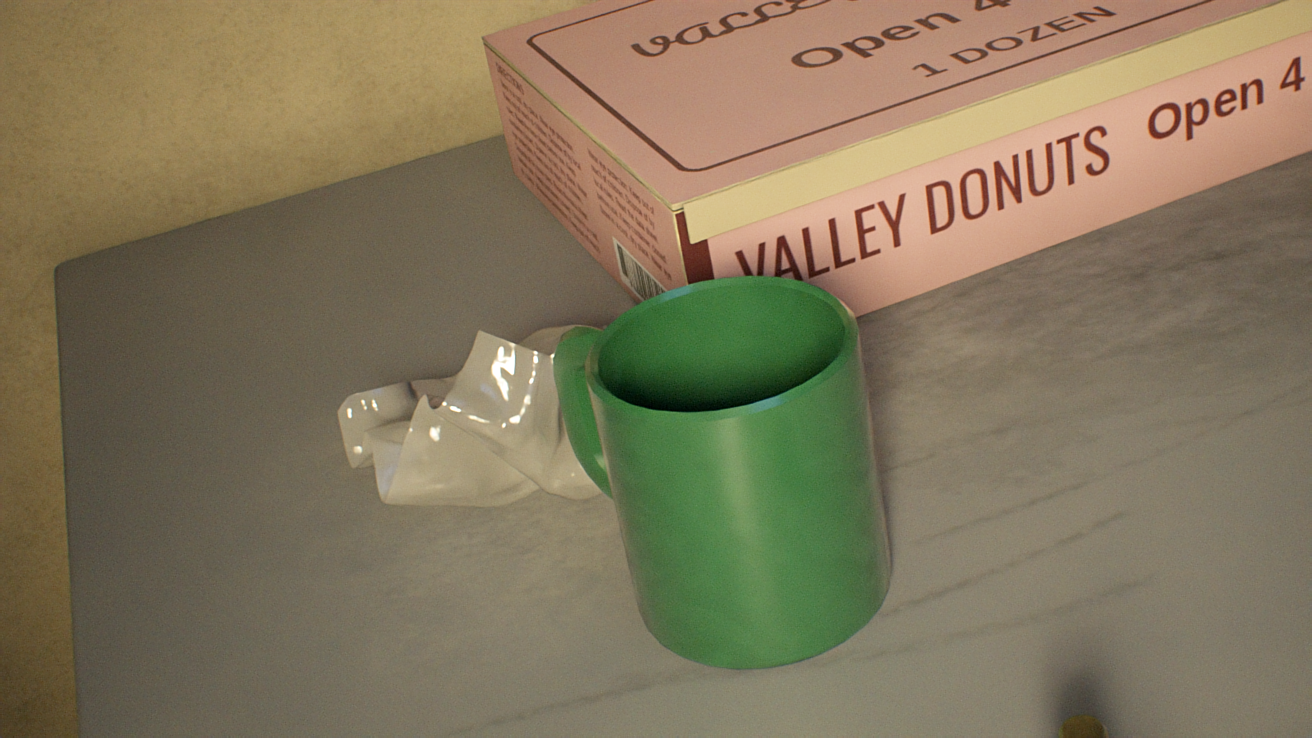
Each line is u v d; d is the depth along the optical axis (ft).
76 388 2.612
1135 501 1.946
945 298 2.404
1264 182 2.535
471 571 2.045
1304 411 2.037
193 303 2.796
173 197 3.092
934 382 2.226
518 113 2.840
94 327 2.781
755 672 1.809
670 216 2.243
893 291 2.405
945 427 2.134
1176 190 2.526
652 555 1.781
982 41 2.516
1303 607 1.753
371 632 1.977
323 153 3.145
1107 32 2.466
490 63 2.908
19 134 2.964
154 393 2.556
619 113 2.515
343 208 3.020
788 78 2.520
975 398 2.178
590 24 2.866
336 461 2.307
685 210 2.224
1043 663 1.747
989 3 2.641
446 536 2.115
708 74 2.586
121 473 2.375
